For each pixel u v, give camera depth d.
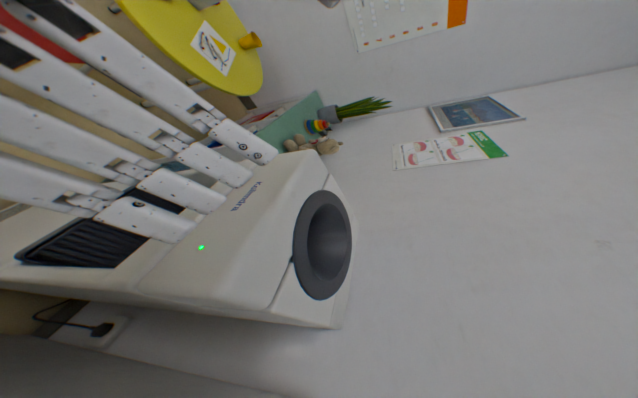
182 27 0.695
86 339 0.532
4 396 0.217
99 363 0.398
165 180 0.083
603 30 1.017
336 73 1.318
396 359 0.357
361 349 0.381
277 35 1.184
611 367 0.291
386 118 1.429
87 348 0.527
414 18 1.056
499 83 1.262
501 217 0.540
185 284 0.173
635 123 0.718
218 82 0.804
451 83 1.291
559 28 1.029
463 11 1.015
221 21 0.863
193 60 0.717
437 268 0.471
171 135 0.085
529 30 1.047
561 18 0.999
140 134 0.076
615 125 0.736
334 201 0.409
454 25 1.062
